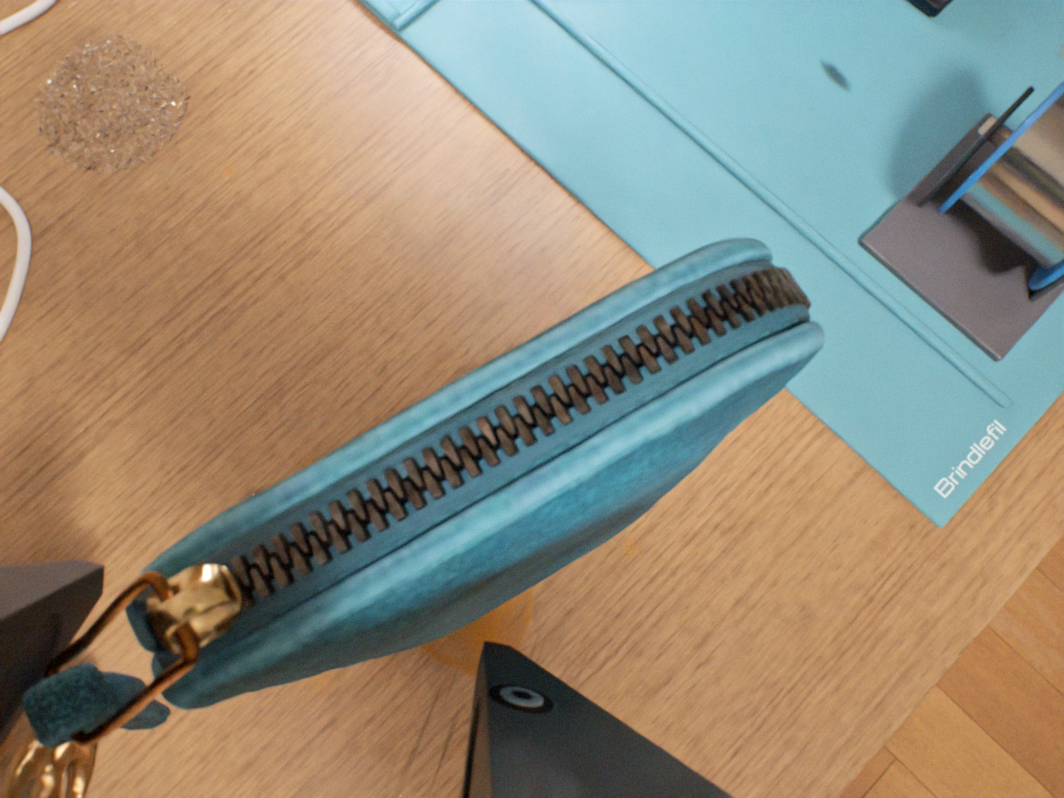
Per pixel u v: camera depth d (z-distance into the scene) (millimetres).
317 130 319
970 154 267
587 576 281
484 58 322
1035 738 965
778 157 312
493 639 276
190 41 327
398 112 320
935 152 313
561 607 279
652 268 306
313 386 296
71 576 119
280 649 96
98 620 97
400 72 324
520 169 315
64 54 326
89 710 101
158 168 315
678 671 274
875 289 297
